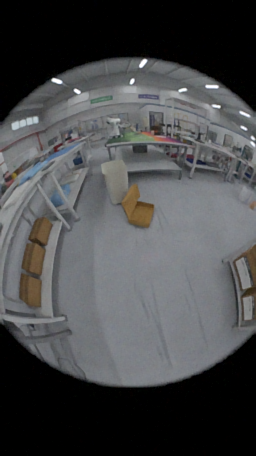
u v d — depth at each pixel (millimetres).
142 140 1198
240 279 505
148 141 1176
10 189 1044
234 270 609
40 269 653
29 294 388
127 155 2083
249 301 253
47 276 643
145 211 1311
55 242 858
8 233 306
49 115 3565
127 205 1111
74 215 1215
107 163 1240
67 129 5911
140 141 1172
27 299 346
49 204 818
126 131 7196
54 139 3430
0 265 175
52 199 1113
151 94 4090
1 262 191
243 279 463
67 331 435
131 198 1181
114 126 1460
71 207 1131
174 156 2114
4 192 961
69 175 1659
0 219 332
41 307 441
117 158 1994
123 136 1645
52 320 392
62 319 512
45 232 852
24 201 479
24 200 478
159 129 1517
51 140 3390
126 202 1085
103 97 4062
